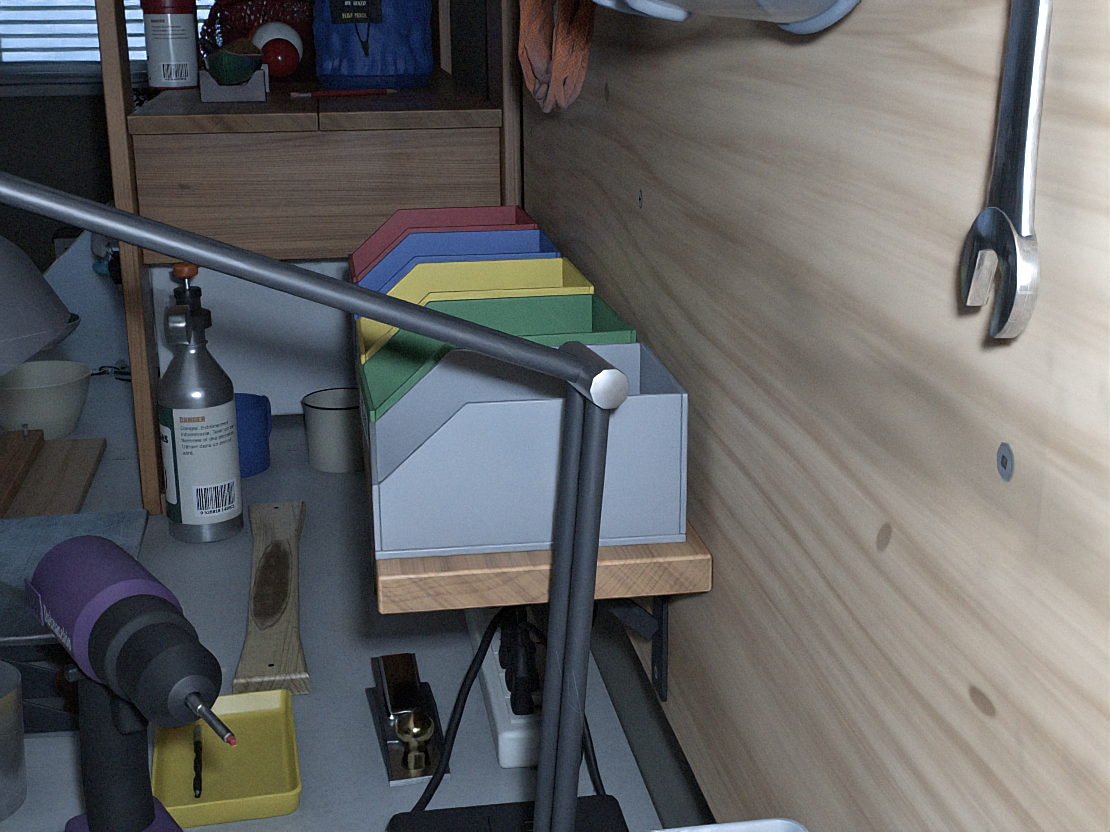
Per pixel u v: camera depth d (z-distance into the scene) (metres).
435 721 1.097
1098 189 0.316
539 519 0.660
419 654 1.257
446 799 1.034
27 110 4.940
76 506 1.588
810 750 0.537
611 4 0.457
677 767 0.950
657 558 0.657
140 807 0.854
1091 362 0.323
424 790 1.046
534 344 0.563
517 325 0.861
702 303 0.662
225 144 1.522
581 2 0.768
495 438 0.647
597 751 1.096
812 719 0.533
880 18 0.434
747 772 0.627
